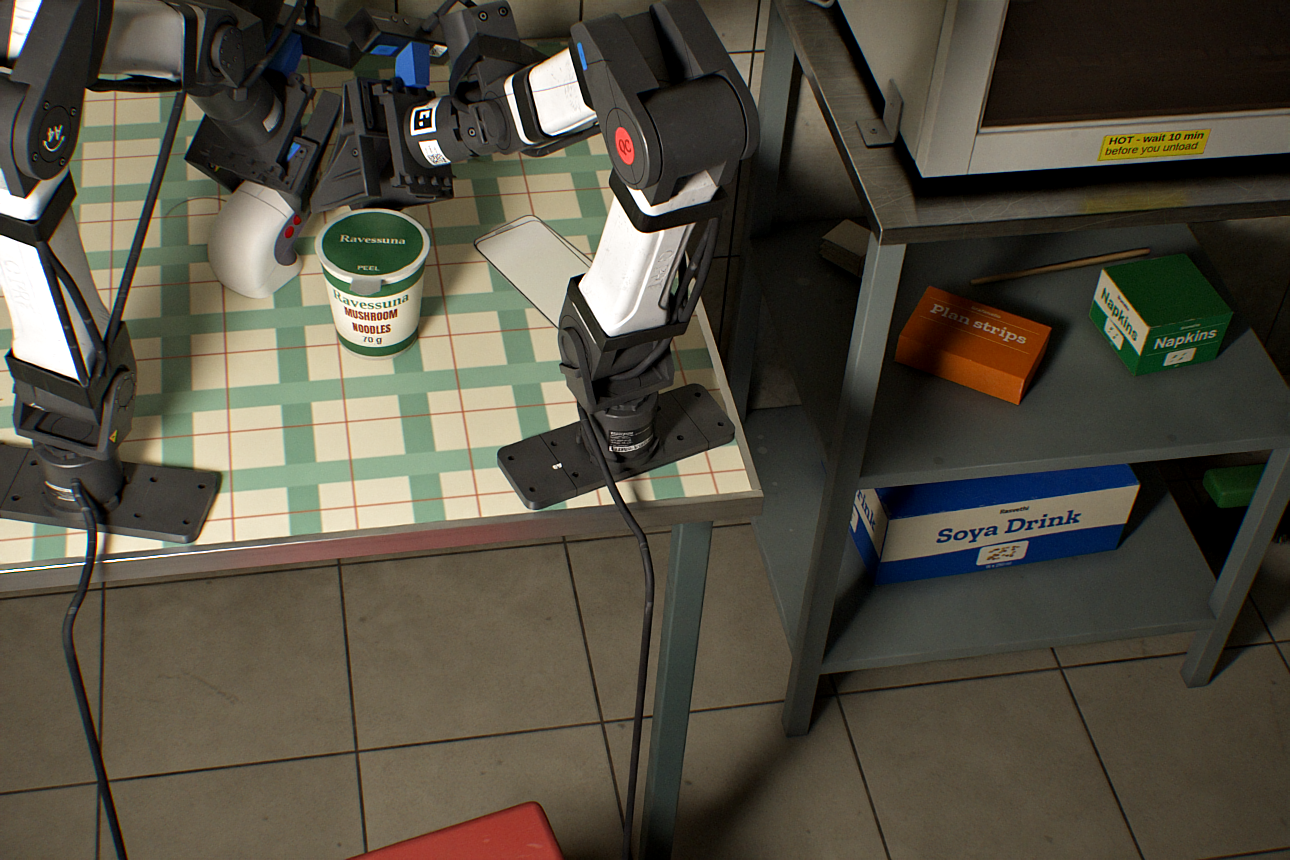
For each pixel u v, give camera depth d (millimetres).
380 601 2395
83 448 1425
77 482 1439
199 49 1409
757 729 2288
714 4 2042
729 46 2085
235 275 1663
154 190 1390
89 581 1420
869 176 1776
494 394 1616
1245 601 2489
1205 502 2617
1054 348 2132
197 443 1552
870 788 2236
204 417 1574
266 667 2308
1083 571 2320
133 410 1447
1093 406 2066
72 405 1407
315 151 1601
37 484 1493
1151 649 2419
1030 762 2278
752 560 2485
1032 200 1765
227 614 2364
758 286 2300
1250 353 2147
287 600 2386
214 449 1548
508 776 2216
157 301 1675
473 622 2380
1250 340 2164
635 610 2411
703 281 1415
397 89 1590
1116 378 2102
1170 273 2124
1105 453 2014
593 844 2156
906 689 2347
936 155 1732
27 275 1303
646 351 1495
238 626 2351
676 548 1630
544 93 1412
